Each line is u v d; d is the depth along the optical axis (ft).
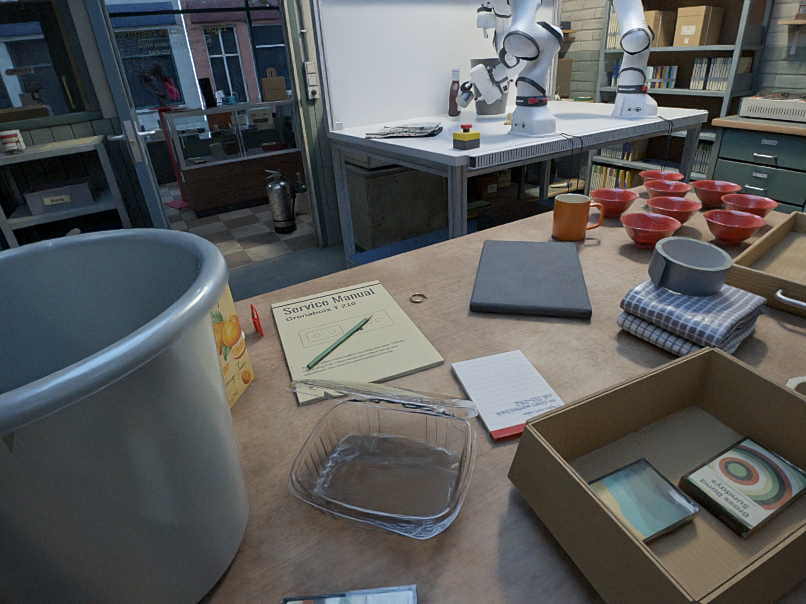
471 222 9.388
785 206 6.962
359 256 8.122
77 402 0.682
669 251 2.279
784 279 2.250
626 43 6.109
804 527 0.979
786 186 6.868
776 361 1.941
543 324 2.346
